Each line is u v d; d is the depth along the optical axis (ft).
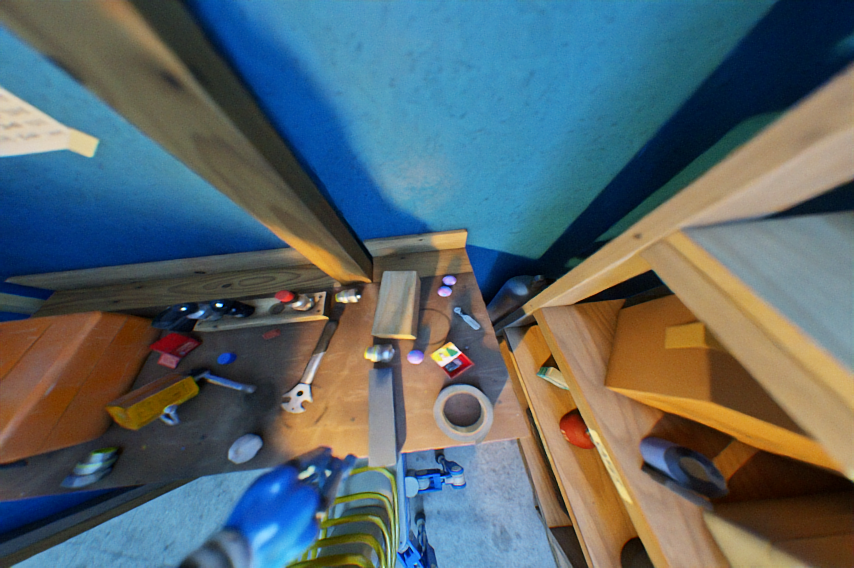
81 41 0.516
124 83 0.592
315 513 0.765
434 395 1.530
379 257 2.292
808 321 0.542
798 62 1.064
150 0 0.530
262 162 0.848
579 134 1.298
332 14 0.763
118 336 1.632
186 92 0.624
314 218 1.181
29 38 0.503
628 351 1.411
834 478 1.161
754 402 0.873
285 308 1.860
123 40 0.521
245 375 1.670
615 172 1.620
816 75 1.130
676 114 1.247
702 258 0.689
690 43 0.949
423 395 1.534
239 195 0.982
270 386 1.616
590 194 1.826
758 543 0.902
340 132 1.139
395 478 2.613
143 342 1.769
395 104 1.045
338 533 2.172
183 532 3.057
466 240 2.311
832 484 1.149
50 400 1.301
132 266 2.014
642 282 2.712
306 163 1.283
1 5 0.458
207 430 1.476
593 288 1.397
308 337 1.821
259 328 1.890
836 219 0.730
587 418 1.450
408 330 1.527
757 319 0.596
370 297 2.015
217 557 0.597
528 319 2.391
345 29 0.800
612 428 1.328
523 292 2.795
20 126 0.962
